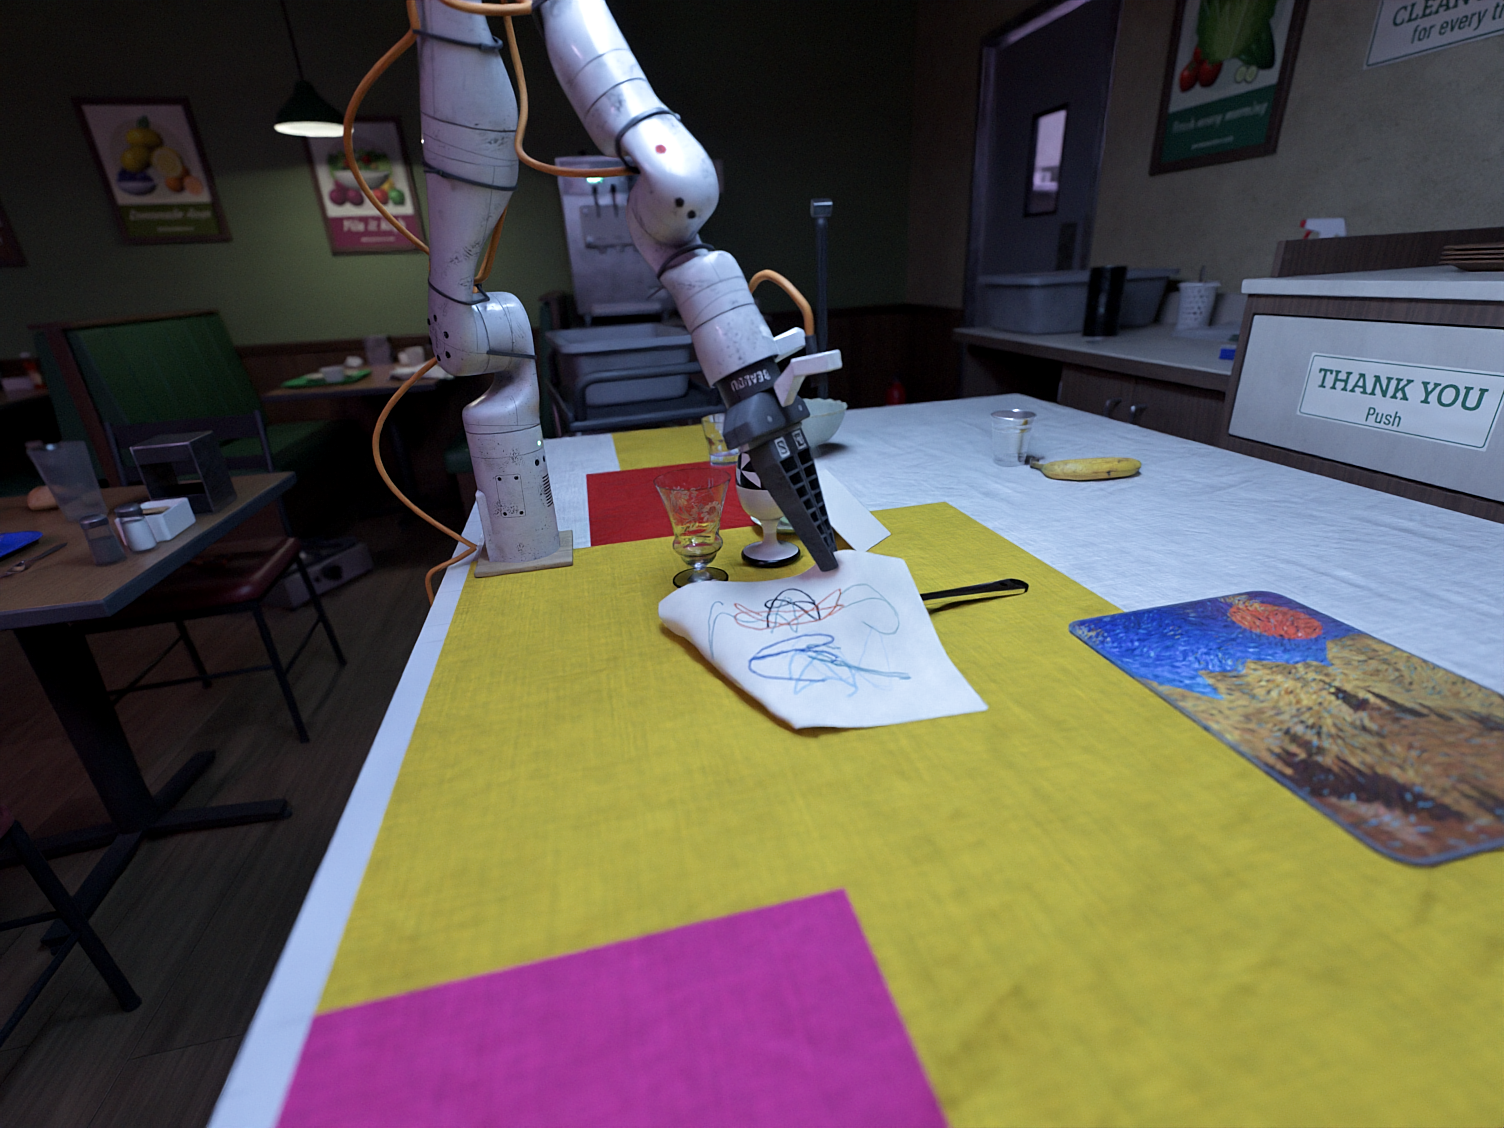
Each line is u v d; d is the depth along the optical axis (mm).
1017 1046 344
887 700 612
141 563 1206
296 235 3702
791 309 4362
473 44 643
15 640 2632
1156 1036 345
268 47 3404
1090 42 2707
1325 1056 334
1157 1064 334
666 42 3720
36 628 1388
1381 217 1766
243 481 1685
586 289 3560
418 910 435
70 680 1443
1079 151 2836
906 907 419
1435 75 1625
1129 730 561
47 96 3312
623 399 1972
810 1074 336
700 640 677
